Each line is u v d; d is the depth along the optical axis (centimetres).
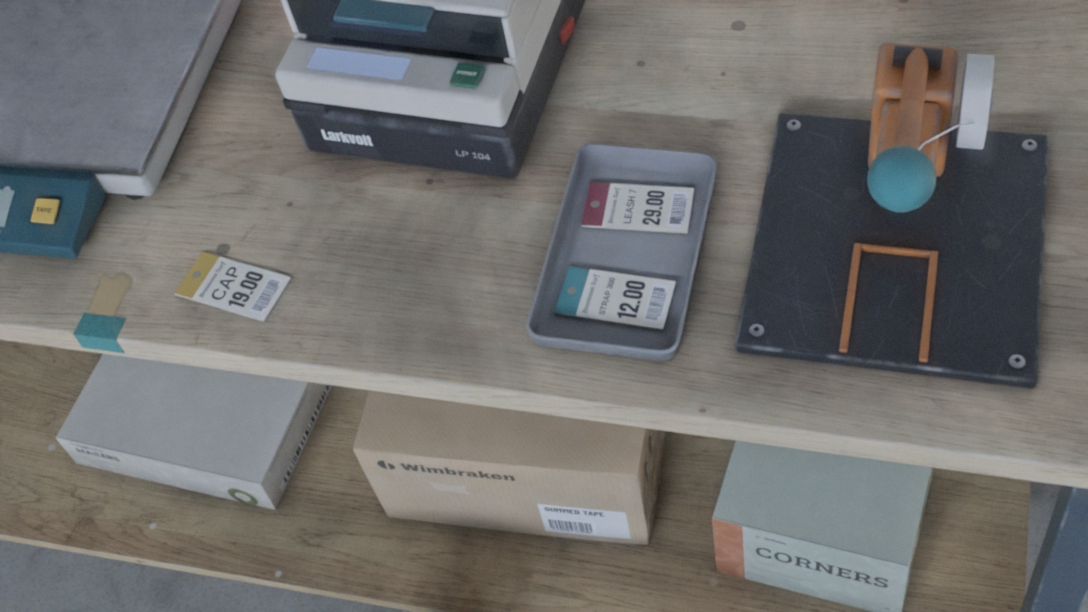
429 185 123.0
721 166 120.2
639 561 173.8
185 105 129.0
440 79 115.6
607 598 171.6
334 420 191.3
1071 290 108.8
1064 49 123.1
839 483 161.2
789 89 124.3
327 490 185.1
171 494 187.7
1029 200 112.7
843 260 111.5
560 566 174.8
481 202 121.2
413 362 112.4
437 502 174.9
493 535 178.4
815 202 115.2
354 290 117.4
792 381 107.1
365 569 177.8
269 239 121.7
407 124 119.3
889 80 108.8
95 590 205.6
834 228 113.5
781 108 123.2
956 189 114.2
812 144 118.8
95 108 126.3
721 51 128.0
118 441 185.2
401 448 166.4
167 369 191.0
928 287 108.5
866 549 156.2
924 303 108.3
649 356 108.6
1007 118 119.4
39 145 124.4
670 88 126.2
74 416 188.4
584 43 130.8
